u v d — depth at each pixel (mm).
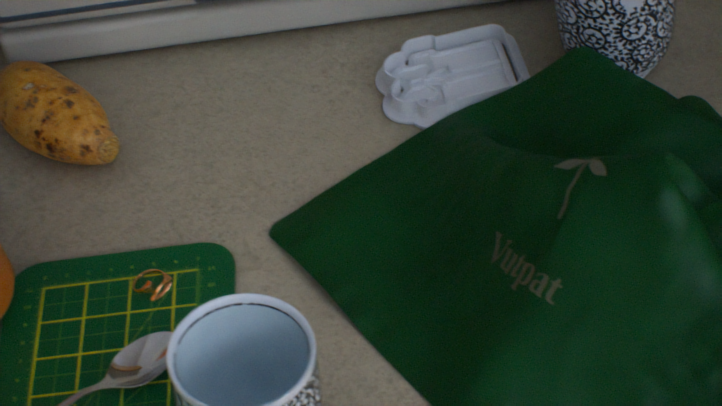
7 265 874
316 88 976
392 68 973
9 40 1005
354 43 1000
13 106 939
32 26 1007
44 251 914
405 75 966
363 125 947
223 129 963
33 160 969
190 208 920
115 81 1009
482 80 953
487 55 968
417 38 974
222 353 776
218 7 994
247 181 929
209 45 1019
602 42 899
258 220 906
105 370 842
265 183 925
